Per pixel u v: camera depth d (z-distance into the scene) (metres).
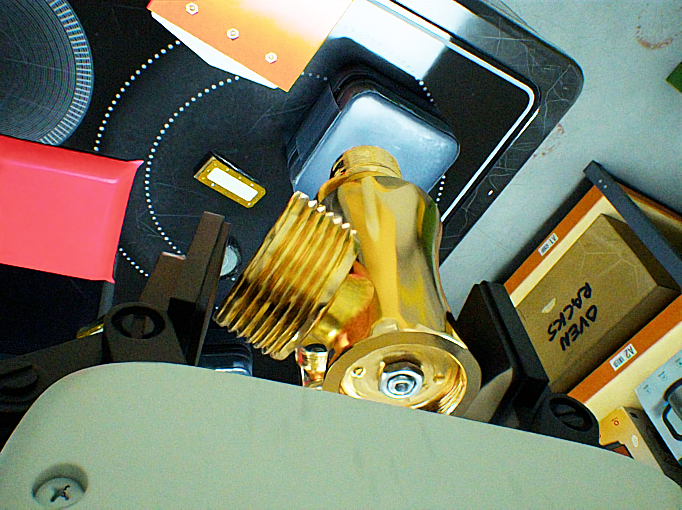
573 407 0.124
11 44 0.383
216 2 0.368
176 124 0.442
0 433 0.089
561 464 0.084
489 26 0.433
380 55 0.435
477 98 0.473
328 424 0.078
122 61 0.404
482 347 0.142
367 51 0.431
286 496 0.066
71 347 0.104
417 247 0.160
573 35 1.457
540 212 1.831
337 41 0.422
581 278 1.713
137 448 0.067
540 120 0.495
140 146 0.448
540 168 1.717
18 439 0.066
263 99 0.441
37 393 0.092
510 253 1.927
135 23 0.389
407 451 0.077
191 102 0.433
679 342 1.425
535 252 1.838
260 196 0.495
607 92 1.585
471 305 0.155
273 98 0.442
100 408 0.070
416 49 0.436
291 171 0.446
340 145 0.419
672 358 1.457
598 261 1.676
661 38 1.504
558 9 1.405
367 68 0.432
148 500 0.062
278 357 0.137
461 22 0.427
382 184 0.174
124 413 0.071
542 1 1.385
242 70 0.411
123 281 0.531
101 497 0.061
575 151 1.698
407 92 0.448
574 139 1.669
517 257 1.945
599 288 1.653
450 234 0.562
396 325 0.128
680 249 1.847
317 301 0.127
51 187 0.440
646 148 1.738
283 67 0.403
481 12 0.425
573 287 1.731
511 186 1.742
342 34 0.419
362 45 0.427
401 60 0.440
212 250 0.129
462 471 0.077
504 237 1.874
